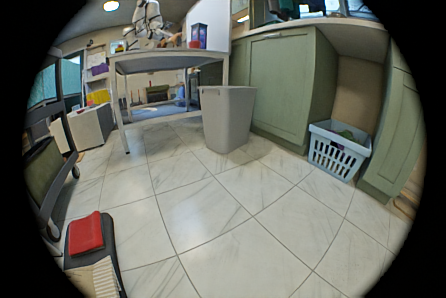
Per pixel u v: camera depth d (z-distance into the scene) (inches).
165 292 8.37
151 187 23.42
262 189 24.11
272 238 15.31
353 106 31.23
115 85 25.04
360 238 11.48
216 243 14.94
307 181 25.57
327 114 36.36
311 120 29.56
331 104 36.10
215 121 32.07
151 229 15.70
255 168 30.08
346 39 16.80
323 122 32.88
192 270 11.41
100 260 8.27
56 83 12.11
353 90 29.42
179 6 73.69
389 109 11.39
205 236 15.80
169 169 28.90
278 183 25.47
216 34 40.75
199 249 14.03
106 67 51.71
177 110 86.53
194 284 9.86
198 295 8.70
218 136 33.43
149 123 34.82
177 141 42.12
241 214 19.26
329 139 24.74
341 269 8.66
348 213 16.53
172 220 17.64
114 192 20.75
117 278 7.40
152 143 40.74
